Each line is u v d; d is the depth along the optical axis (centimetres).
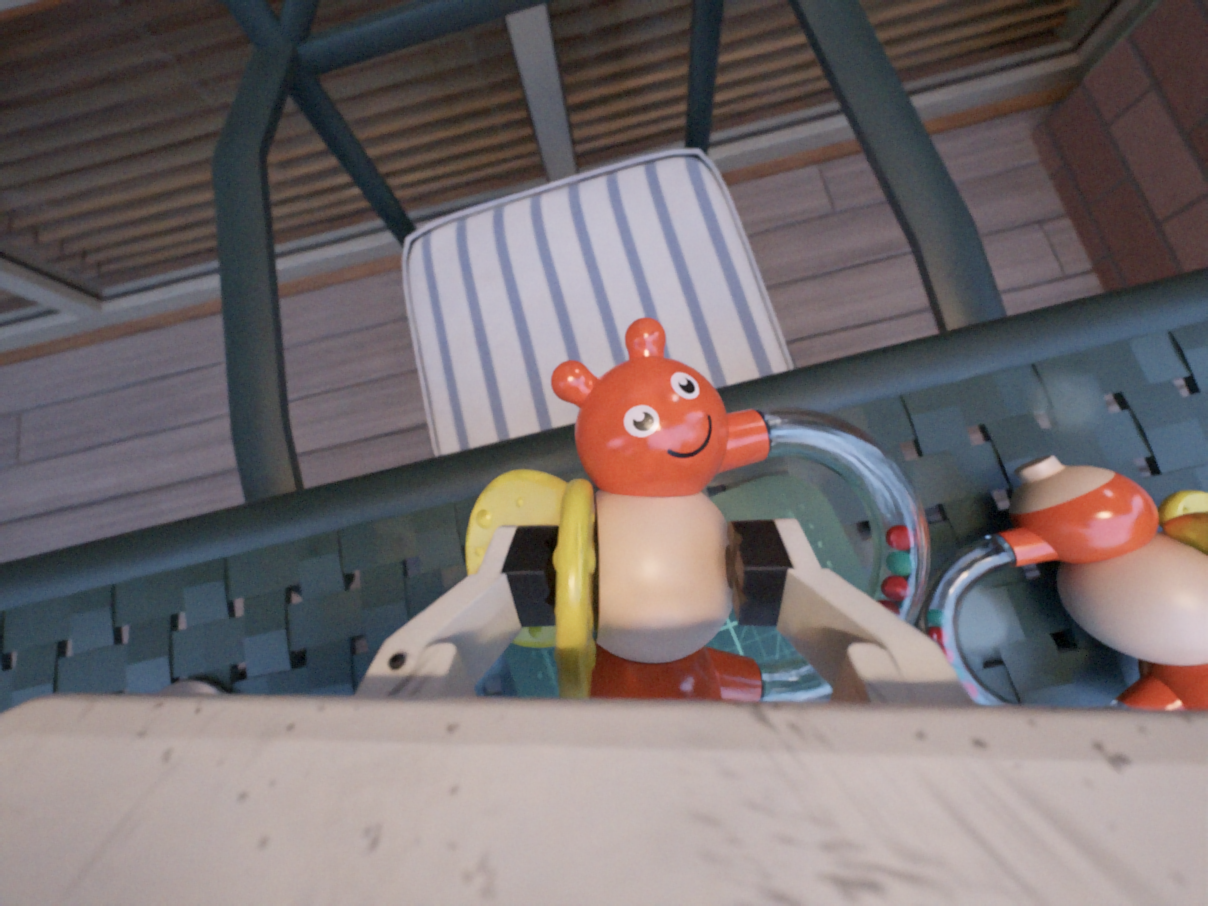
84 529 105.7
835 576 8.0
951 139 103.9
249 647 23.3
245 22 38.8
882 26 98.6
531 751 5.1
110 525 105.2
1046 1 100.8
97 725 5.9
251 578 23.9
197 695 6.3
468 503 23.7
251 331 33.9
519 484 12.4
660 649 10.4
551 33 74.3
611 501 11.1
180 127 89.0
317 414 105.7
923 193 31.3
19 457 111.0
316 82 43.7
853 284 99.6
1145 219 85.0
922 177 31.5
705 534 10.5
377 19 40.7
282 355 34.7
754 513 21.8
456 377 52.6
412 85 91.2
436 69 85.7
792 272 101.5
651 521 10.3
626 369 10.8
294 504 24.4
